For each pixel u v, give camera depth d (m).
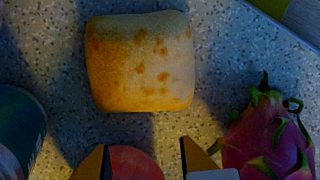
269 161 0.361
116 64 0.364
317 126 0.431
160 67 0.366
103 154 0.265
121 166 0.376
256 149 0.371
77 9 0.387
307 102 0.423
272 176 0.358
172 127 0.426
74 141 0.427
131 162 0.381
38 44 0.396
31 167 0.345
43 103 0.414
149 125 0.425
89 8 0.388
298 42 0.404
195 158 0.250
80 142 0.428
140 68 0.364
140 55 0.362
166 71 0.369
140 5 0.388
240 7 0.392
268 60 0.408
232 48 0.404
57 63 0.402
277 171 0.360
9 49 0.397
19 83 0.407
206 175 0.229
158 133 0.428
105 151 0.267
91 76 0.379
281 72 0.412
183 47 0.369
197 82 0.413
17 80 0.406
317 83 0.417
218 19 0.395
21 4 0.384
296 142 0.373
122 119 0.422
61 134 0.425
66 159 0.433
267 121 0.380
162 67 0.367
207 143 0.433
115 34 0.361
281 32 0.400
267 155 0.365
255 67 0.410
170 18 0.366
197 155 0.252
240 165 0.373
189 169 0.242
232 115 0.391
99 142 0.429
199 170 0.240
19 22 0.389
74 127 0.423
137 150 0.403
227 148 0.387
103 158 0.262
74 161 0.434
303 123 0.430
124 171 0.373
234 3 0.391
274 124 0.376
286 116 0.390
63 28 0.392
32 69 0.403
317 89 0.419
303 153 0.368
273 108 0.393
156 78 0.369
